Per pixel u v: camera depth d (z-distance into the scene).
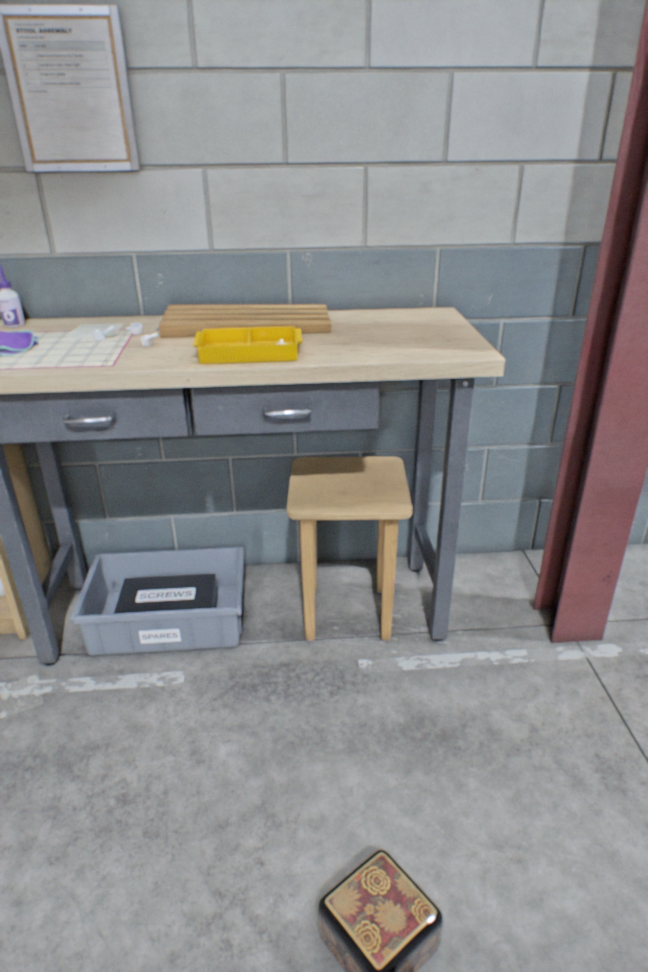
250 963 1.174
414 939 1.090
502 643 1.884
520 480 2.146
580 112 1.634
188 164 1.621
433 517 2.189
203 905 1.261
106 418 1.429
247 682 1.761
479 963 1.171
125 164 1.595
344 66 1.547
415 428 2.023
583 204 1.742
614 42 1.567
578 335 1.918
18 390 1.387
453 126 1.626
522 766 1.526
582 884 1.290
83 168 1.592
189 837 1.381
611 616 1.983
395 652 1.856
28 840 1.378
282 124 1.599
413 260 1.777
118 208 1.656
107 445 1.969
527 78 1.588
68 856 1.347
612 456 1.593
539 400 2.011
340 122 1.602
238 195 1.664
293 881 1.299
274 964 1.172
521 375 1.965
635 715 1.654
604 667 1.799
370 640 1.899
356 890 1.154
